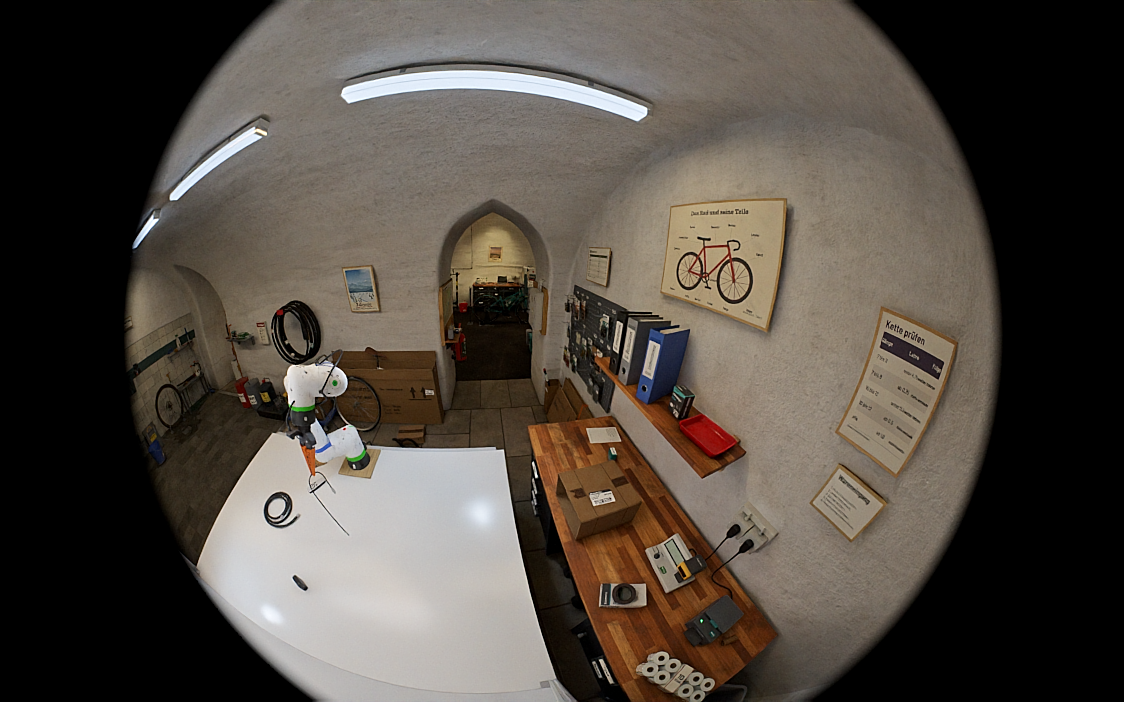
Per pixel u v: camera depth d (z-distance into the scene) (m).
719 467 0.637
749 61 0.247
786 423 0.571
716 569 0.605
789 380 0.582
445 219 1.786
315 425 0.753
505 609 0.524
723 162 0.747
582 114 0.867
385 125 0.740
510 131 1.011
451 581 0.590
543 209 1.887
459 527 0.852
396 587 0.475
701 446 0.718
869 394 0.284
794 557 0.361
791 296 0.574
